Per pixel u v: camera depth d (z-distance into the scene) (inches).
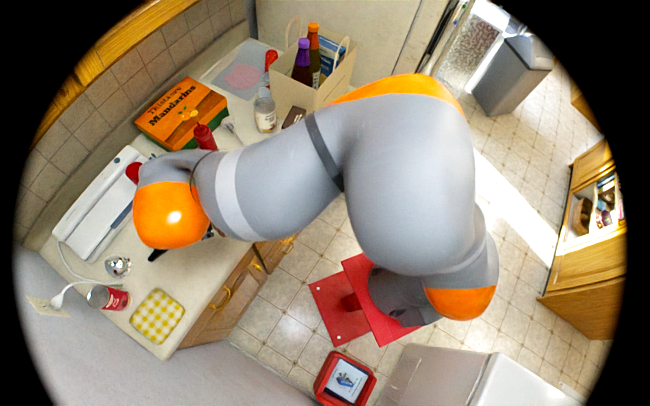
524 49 67.38
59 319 21.69
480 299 19.70
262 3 38.79
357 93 10.99
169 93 35.11
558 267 70.42
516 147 90.09
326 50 34.78
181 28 32.29
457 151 8.65
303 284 69.52
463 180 8.68
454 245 9.14
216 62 41.57
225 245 33.88
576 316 68.52
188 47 35.53
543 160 90.16
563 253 71.49
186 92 35.38
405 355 63.79
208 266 32.97
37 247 30.22
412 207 8.42
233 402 31.72
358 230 9.89
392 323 36.22
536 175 87.67
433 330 69.53
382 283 34.03
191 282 32.25
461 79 77.99
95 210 30.77
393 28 32.88
